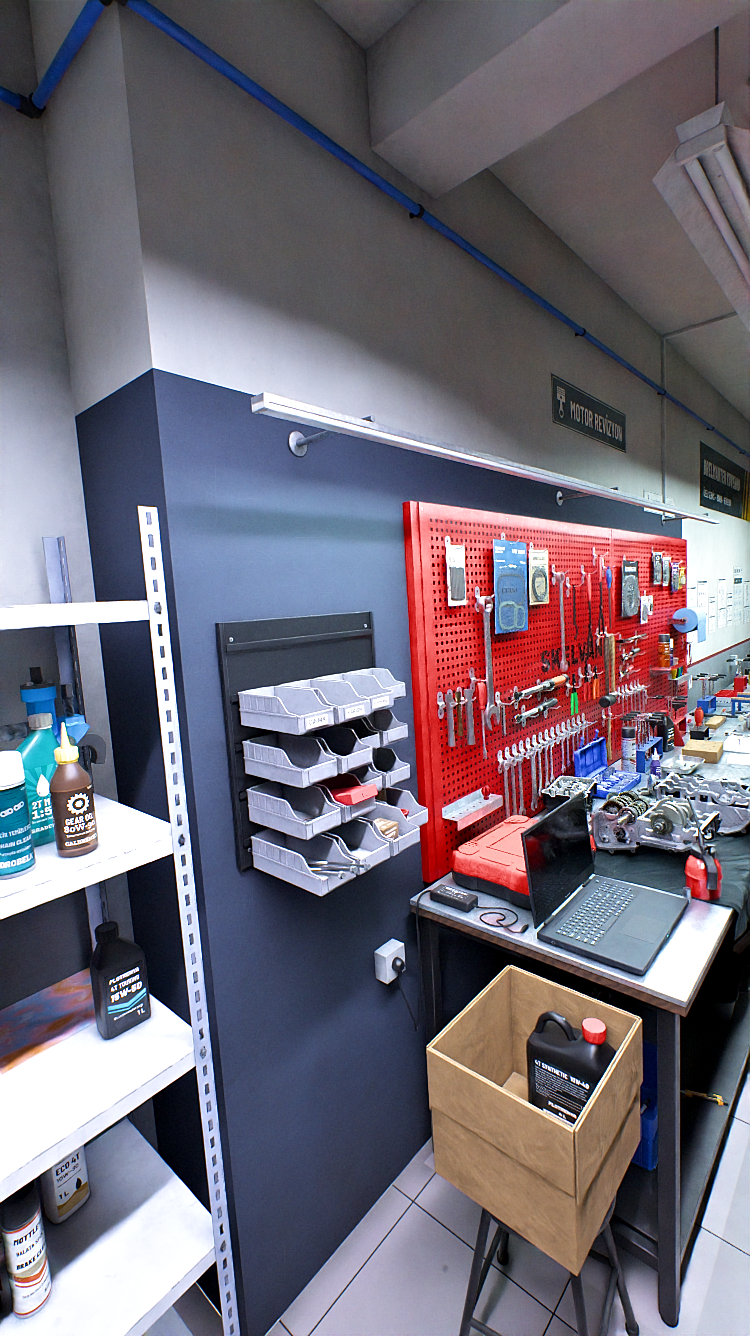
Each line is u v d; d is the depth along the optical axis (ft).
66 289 4.529
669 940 4.953
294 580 4.819
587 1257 5.251
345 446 5.209
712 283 9.719
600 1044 4.257
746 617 18.888
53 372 4.574
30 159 4.410
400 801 5.403
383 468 5.596
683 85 5.814
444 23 4.718
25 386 4.432
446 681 6.281
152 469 4.023
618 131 6.355
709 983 7.905
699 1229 5.422
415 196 5.830
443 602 6.196
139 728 4.628
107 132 3.876
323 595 5.065
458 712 6.253
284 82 4.590
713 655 15.735
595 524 9.467
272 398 3.565
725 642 16.770
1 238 4.286
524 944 5.067
